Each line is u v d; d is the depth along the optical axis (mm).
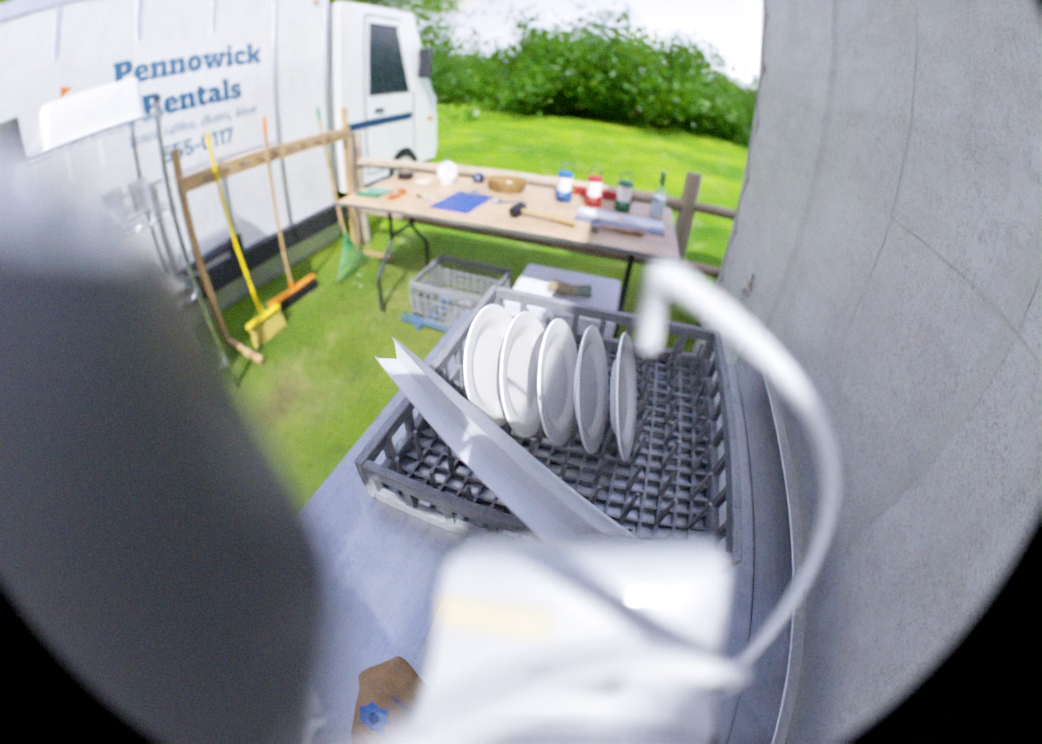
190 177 1544
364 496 471
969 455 112
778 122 861
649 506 454
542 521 207
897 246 338
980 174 155
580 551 64
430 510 438
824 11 499
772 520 353
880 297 368
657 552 60
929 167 257
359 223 3259
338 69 2868
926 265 266
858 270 439
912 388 249
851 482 303
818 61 577
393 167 2929
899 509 184
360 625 287
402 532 425
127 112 909
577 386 475
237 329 2126
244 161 1878
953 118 192
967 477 101
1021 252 93
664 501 469
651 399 657
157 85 1425
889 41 296
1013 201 103
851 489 296
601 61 11830
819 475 392
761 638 52
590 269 3054
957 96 174
